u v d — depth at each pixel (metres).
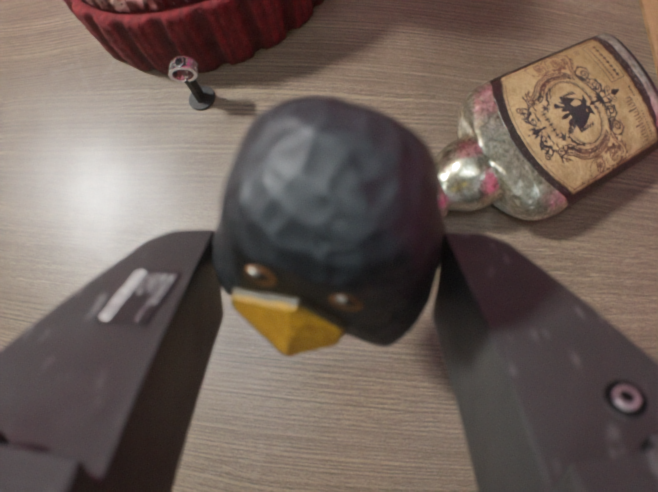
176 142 0.291
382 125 0.061
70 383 0.063
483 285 0.089
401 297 0.075
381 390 0.255
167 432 0.074
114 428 0.056
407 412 0.252
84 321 0.077
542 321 0.079
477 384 0.081
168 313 0.080
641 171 0.268
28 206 0.291
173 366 0.079
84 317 0.078
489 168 0.233
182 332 0.085
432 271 0.096
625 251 0.260
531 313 0.081
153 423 0.068
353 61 0.294
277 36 0.290
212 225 0.279
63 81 0.309
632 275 0.257
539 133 0.233
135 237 0.281
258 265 0.072
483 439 0.075
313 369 0.260
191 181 0.285
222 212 0.066
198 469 0.253
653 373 0.064
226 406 0.259
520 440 0.059
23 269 0.283
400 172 0.059
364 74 0.292
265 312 0.085
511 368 0.068
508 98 0.239
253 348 0.264
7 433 0.053
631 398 0.059
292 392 0.258
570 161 0.232
